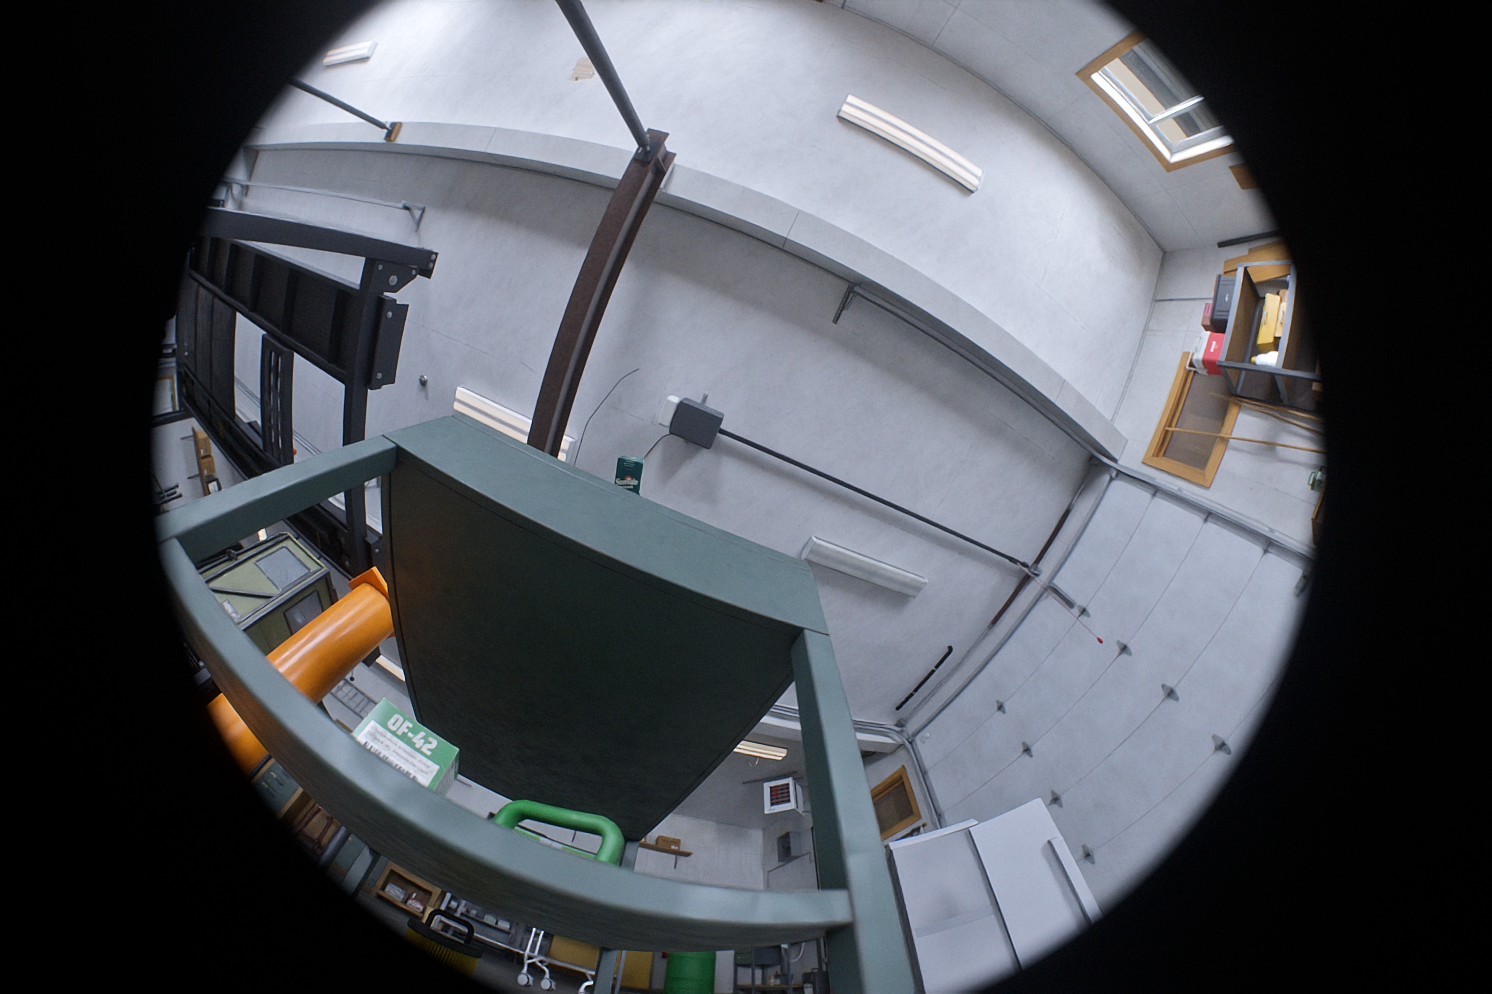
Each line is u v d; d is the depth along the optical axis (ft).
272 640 2.262
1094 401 8.320
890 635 10.637
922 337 8.108
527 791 1.529
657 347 8.335
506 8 5.049
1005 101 5.940
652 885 0.295
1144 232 6.566
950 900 2.159
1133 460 7.303
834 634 10.602
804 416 8.733
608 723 1.216
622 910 0.250
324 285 3.900
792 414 8.726
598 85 6.290
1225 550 3.862
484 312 8.051
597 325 7.038
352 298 4.014
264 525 0.444
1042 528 9.529
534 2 5.086
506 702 1.226
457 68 5.667
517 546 0.983
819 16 5.536
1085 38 2.825
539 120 6.534
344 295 3.915
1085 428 7.600
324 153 5.929
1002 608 10.171
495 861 0.241
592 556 0.981
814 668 0.876
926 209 7.182
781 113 6.600
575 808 1.549
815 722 0.725
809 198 7.262
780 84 6.332
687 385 8.578
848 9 5.344
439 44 5.215
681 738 1.226
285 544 3.074
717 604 1.016
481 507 0.951
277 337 3.891
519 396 8.690
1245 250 3.610
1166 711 3.752
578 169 6.265
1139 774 3.501
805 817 13.322
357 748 0.257
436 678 1.227
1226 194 3.151
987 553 9.767
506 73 5.938
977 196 6.959
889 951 0.231
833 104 6.460
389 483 0.956
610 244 5.847
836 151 6.866
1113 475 7.665
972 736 8.588
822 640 1.006
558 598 1.031
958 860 2.646
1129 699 4.768
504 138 5.880
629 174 5.452
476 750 1.414
